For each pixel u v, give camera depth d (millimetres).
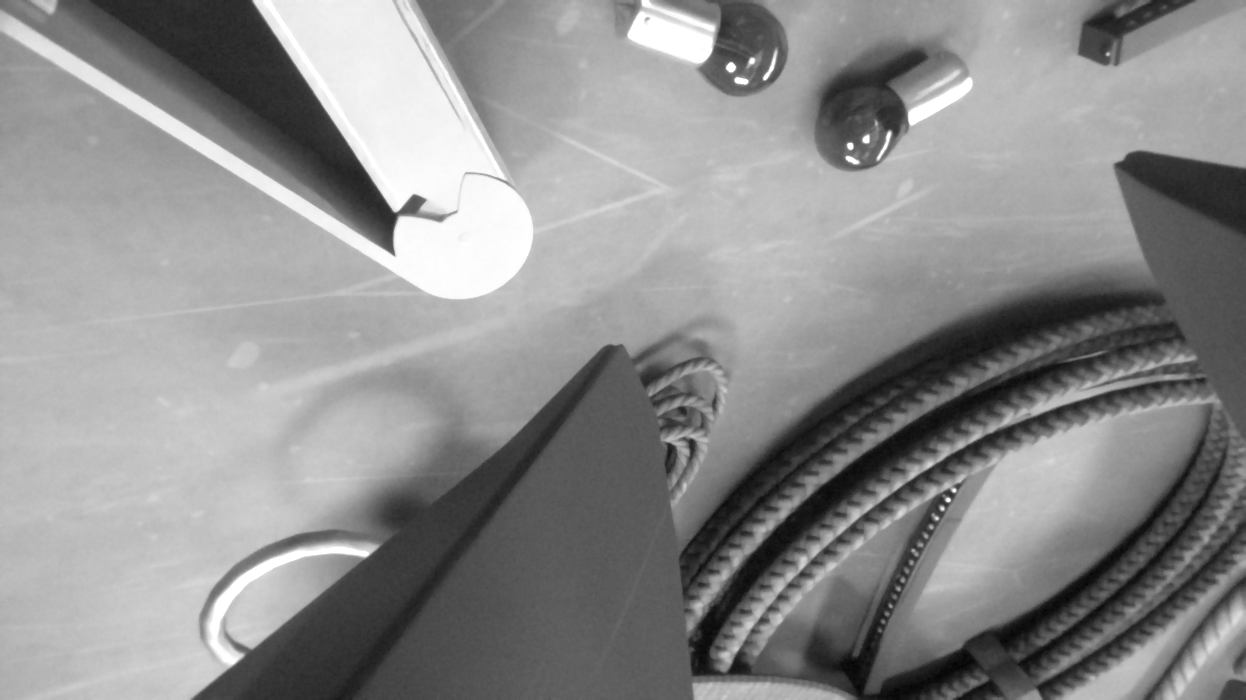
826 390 356
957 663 485
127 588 300
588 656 95
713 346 326
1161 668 550
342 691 68
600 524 105
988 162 323
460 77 250
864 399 359
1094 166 340
